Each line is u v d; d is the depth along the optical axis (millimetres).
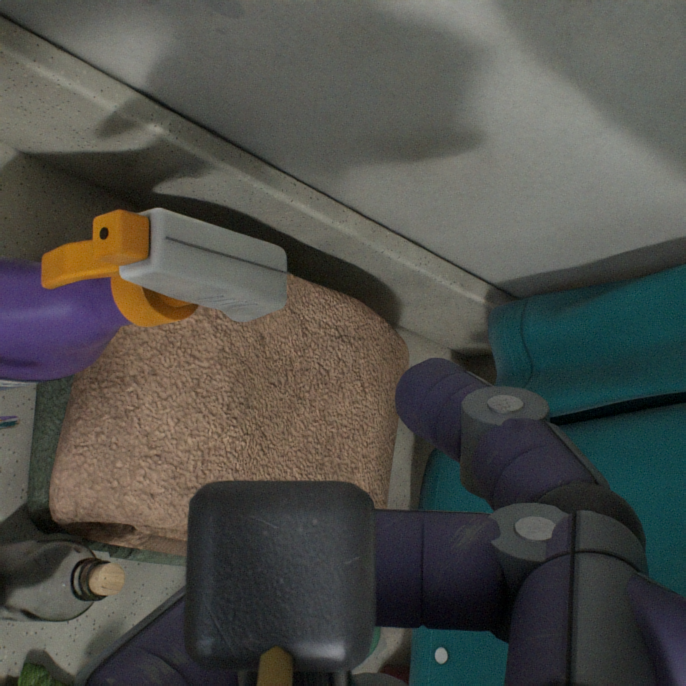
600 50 561
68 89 600
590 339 759
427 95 613
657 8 527
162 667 183
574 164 674
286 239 764
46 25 583
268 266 456
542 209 735
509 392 267
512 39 558
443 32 557
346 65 592
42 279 456
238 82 617
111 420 602
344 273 815
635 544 216
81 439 599
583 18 538
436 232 783
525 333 784
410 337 927
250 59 594
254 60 595
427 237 793
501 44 563
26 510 649
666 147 647
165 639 188
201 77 616
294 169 710
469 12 540
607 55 565
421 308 872
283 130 663
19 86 602
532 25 546
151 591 705
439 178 705
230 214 733
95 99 609
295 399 676
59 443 608
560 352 774
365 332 727
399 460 896
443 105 621
